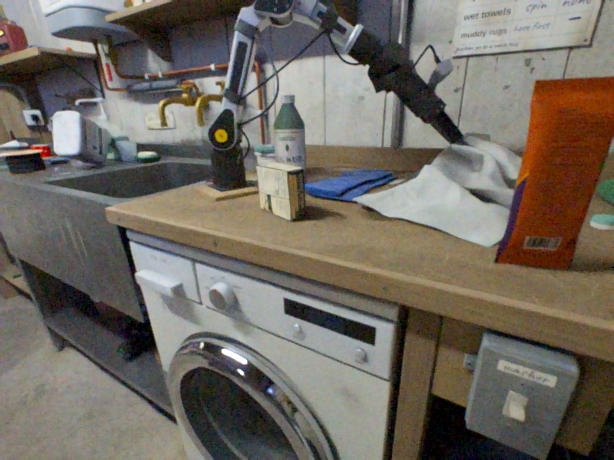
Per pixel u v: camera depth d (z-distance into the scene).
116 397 1.272
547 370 0.275
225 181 0.719
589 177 0.296
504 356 0.291
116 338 1.315
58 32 1.200
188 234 0.521
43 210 0.940
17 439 1.117
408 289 0.340
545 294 0.304
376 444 0.488
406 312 0.438
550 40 0.679
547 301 0.293
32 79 1.935
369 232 0.472
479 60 0.761
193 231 0.510
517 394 0.296
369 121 0.949
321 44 0.946
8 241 1.256
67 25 1.145
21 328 1.715
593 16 0.634
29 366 1.447
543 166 0.302
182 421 0.755
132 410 1.214
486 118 0.793
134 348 1.190
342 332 0.438
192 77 1.260
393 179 0.826
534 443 0.305
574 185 0.302
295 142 0.706
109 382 1.346
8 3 1.803
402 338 0.447
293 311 0.478
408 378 0.411
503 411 0.309
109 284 0.868
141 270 0.695
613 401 0.296
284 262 0.425
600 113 0.278
